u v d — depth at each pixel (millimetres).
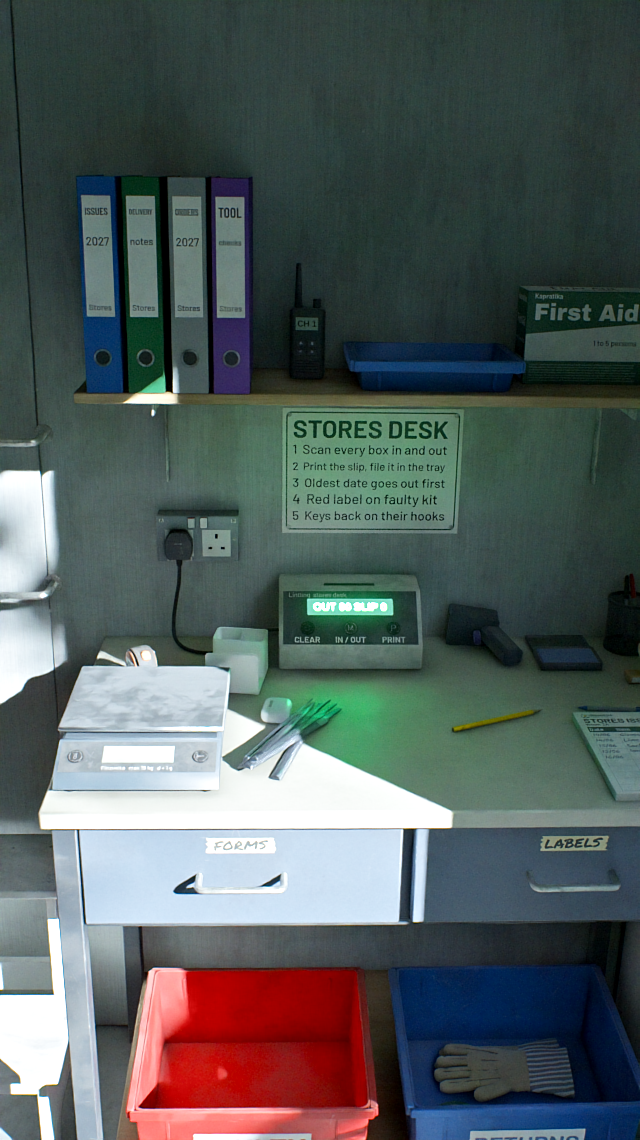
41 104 1815
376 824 1557
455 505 2059
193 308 1693
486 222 1898
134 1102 1813
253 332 1947
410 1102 1821
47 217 1873
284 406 1992
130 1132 1964
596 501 2068
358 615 1992
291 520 2059
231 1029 2156
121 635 2126
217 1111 1797
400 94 1827
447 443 2021
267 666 1978
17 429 1990
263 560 2086
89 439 2000
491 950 2392
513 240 1909
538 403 1760
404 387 1772
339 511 2056
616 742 1723
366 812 1552
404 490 2047
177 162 1851
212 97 1820
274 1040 2166
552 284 1936
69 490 2030
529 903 1641
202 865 1602
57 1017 2100
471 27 1797
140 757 1599
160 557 2035
